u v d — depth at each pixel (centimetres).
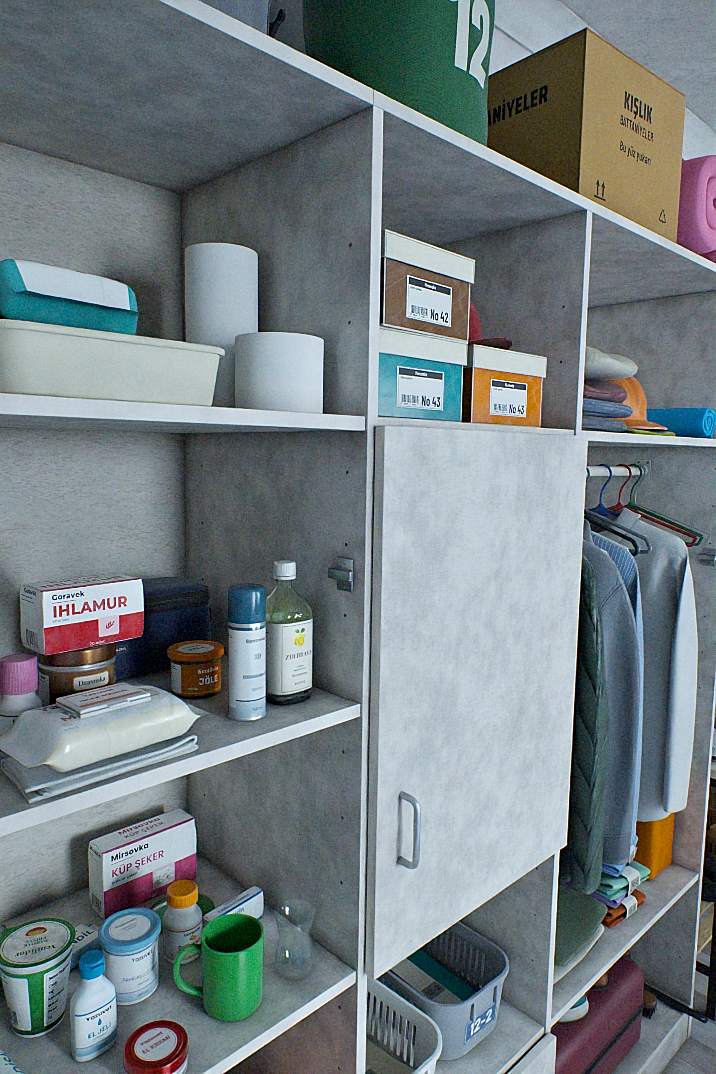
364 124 88.9
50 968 87.6
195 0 70.4
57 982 88.9
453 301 105.4
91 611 82.4
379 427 92.2
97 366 67.7
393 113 90.1
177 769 77.7
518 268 134.0
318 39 111.5
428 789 104.7
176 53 77.0
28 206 103.2
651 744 174.4
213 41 74.6
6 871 110.0
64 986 90.4
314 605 102.1
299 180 98.2
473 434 104.2
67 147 101.5
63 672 81.3
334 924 103.9
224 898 116.9
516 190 115.2
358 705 96.3
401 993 146.7
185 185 115.4
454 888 111.6
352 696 97.7
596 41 127.1
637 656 146.3
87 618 82.1
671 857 197.9
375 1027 135.2
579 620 139.5
